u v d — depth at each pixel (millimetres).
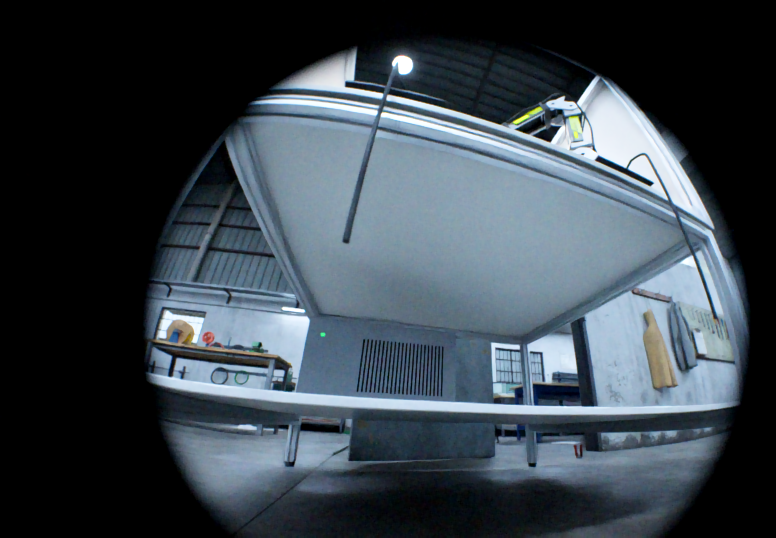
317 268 908
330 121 401
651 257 786
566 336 7376
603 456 1661
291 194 596
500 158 478
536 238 740
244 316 5291
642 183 550
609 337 2400
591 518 521
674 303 2768
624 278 904
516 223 688
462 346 1836
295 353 5351
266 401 265
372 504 631
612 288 957
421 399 665
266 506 522
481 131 453
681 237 682
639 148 890
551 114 813
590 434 2098
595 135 1138
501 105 4426
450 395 688
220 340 5000
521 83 4006
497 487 866
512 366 6698
